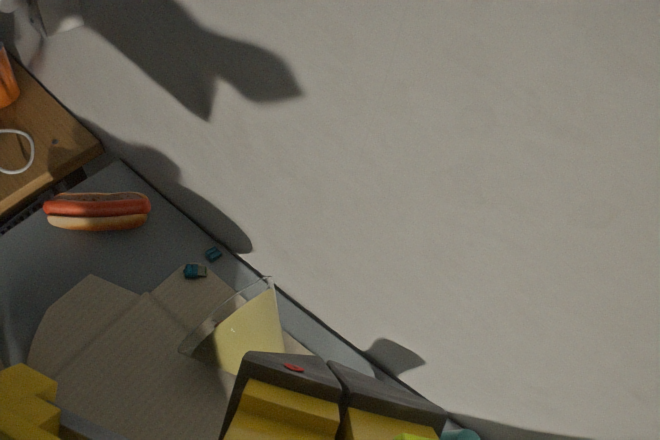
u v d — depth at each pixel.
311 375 0.079
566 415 0.226
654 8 0.081
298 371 0.079
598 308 0.158
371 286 0.271
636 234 0.125
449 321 0.239
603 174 0.121
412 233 0.206
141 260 0.365
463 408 0.315
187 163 0.331
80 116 0.461
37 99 0.472
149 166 0.402
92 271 0.342
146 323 0.324
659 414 0.170
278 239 0.315
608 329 0.161
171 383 0.297
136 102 0.318
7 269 0.315
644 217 0.119
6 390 0.054
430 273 0.219
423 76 0.142
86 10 0.270
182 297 0.349
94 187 0.405
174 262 0.374
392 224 0.212
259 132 0.233
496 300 0.199
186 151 0.316
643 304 0.140
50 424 0.054
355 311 0.315
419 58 0.138
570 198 0.135
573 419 0.224
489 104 0.133
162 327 0.325
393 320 0.284
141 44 0.251
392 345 0.315
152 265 0.365
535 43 0.109
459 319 0.231
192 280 0.363
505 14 0.109
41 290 0.314
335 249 0.268
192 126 0.281
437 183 0.173
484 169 0.152
